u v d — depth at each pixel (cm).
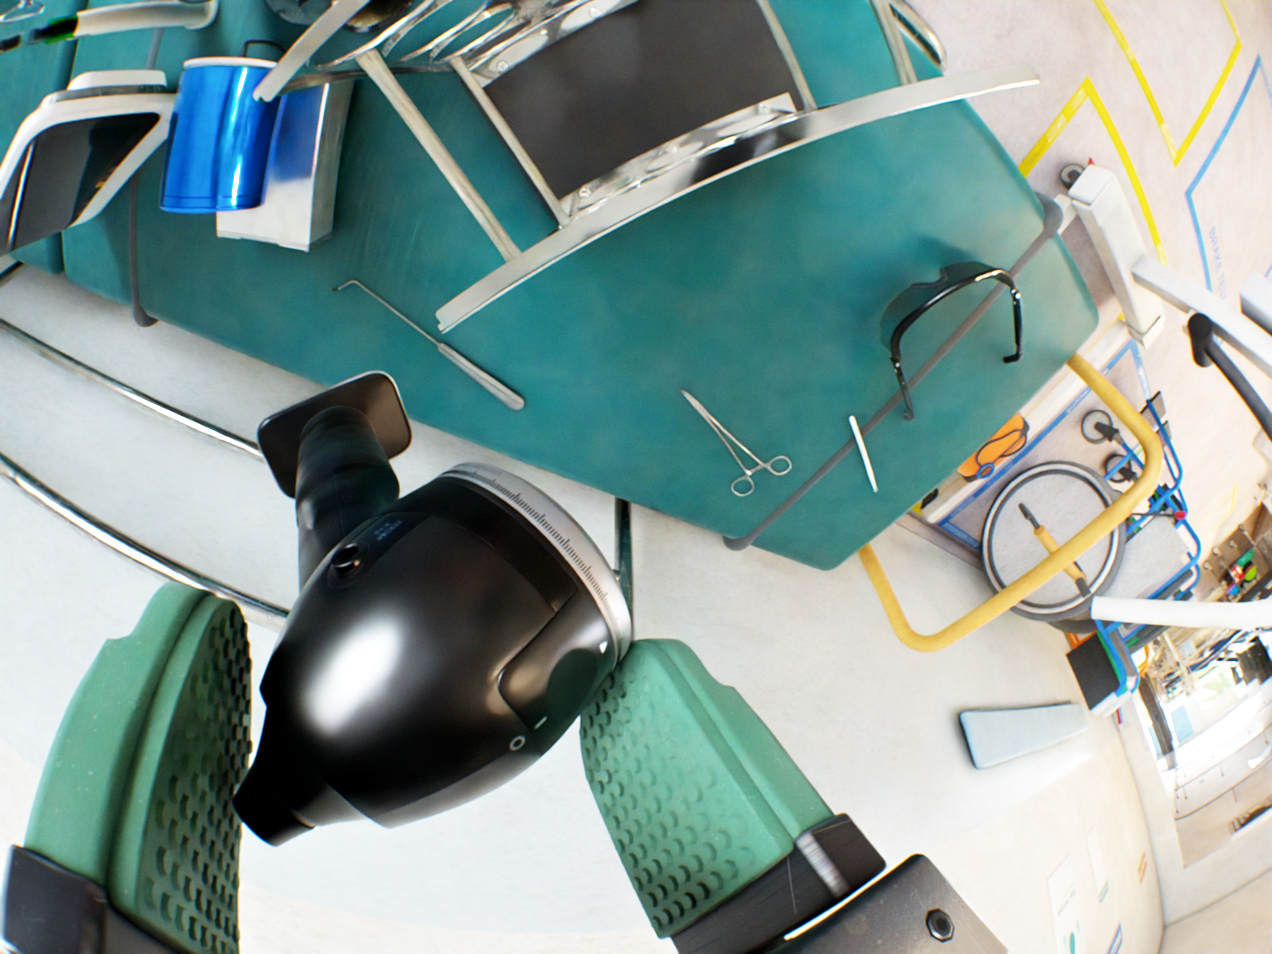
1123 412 36.4
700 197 31.7
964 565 161.4
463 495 6.3
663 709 6.9
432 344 39.6
